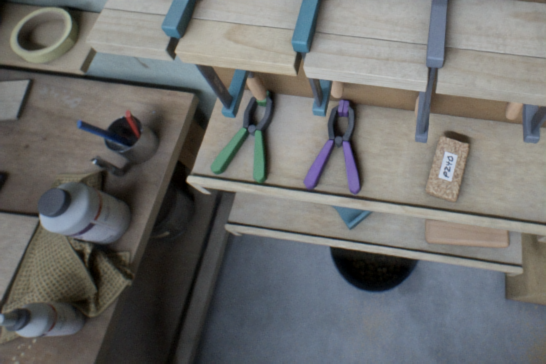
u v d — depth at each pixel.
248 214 1.168
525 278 1.333
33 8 0.859
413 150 0.952
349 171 0.905
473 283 1.566
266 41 0.591
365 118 0.989
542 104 0.568
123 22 0.607
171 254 1.474
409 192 0.909
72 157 1.009
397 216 1.162
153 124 1.047
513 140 0.962
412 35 0.594
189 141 1.176
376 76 0.565
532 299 1.382
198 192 1.574
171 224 1.416
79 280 0.856
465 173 0.927
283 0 0.624
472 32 0.595
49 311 0.765
